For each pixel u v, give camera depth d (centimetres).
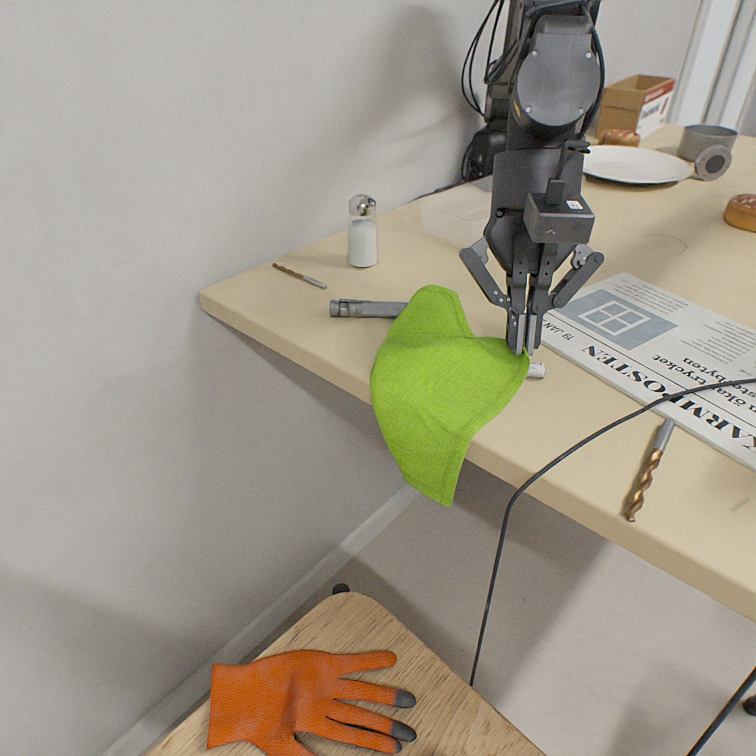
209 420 78.4
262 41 61.9
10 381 56.1
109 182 55.7
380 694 57.7
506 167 48.3
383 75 77.3
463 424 48.7
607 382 53.7
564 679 105.4
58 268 55.3
